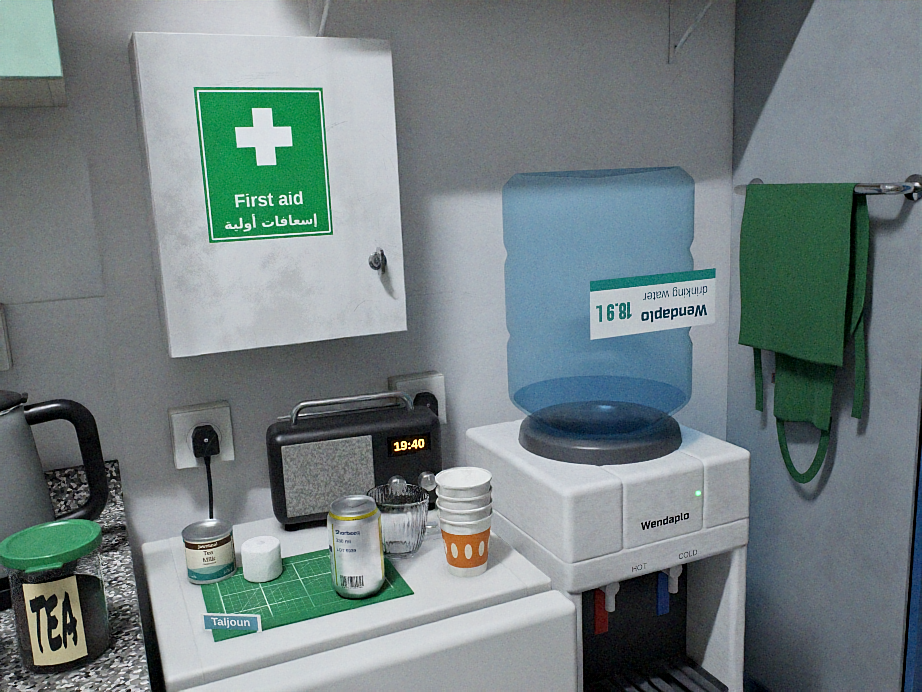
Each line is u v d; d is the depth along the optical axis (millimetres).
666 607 1255
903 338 1313
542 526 1124
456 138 1371
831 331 1347
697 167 1581
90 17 1126
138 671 785
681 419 1667
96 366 1194
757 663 1715
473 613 989
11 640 850
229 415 1248
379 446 1237
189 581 1092
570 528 1068
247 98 1100
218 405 1251
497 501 1248
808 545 1548
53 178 1132
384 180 1196
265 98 1109
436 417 1266
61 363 1174
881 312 1344
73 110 1136
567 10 1415
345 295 1200
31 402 1167
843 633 1497
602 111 1476
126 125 1165
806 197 1370
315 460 1211
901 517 1356
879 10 1282
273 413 1321
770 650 1675
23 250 1132
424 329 1404
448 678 943
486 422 1484
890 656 1409
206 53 1071
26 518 938
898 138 1278
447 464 1465
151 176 1068
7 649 833
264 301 1154
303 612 995
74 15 1117
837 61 1362
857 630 1467
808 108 1427
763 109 1520
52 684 770
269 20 1221
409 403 1277
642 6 1474
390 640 938
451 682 946
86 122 1144
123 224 1185
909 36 1242
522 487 1166
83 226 1157
